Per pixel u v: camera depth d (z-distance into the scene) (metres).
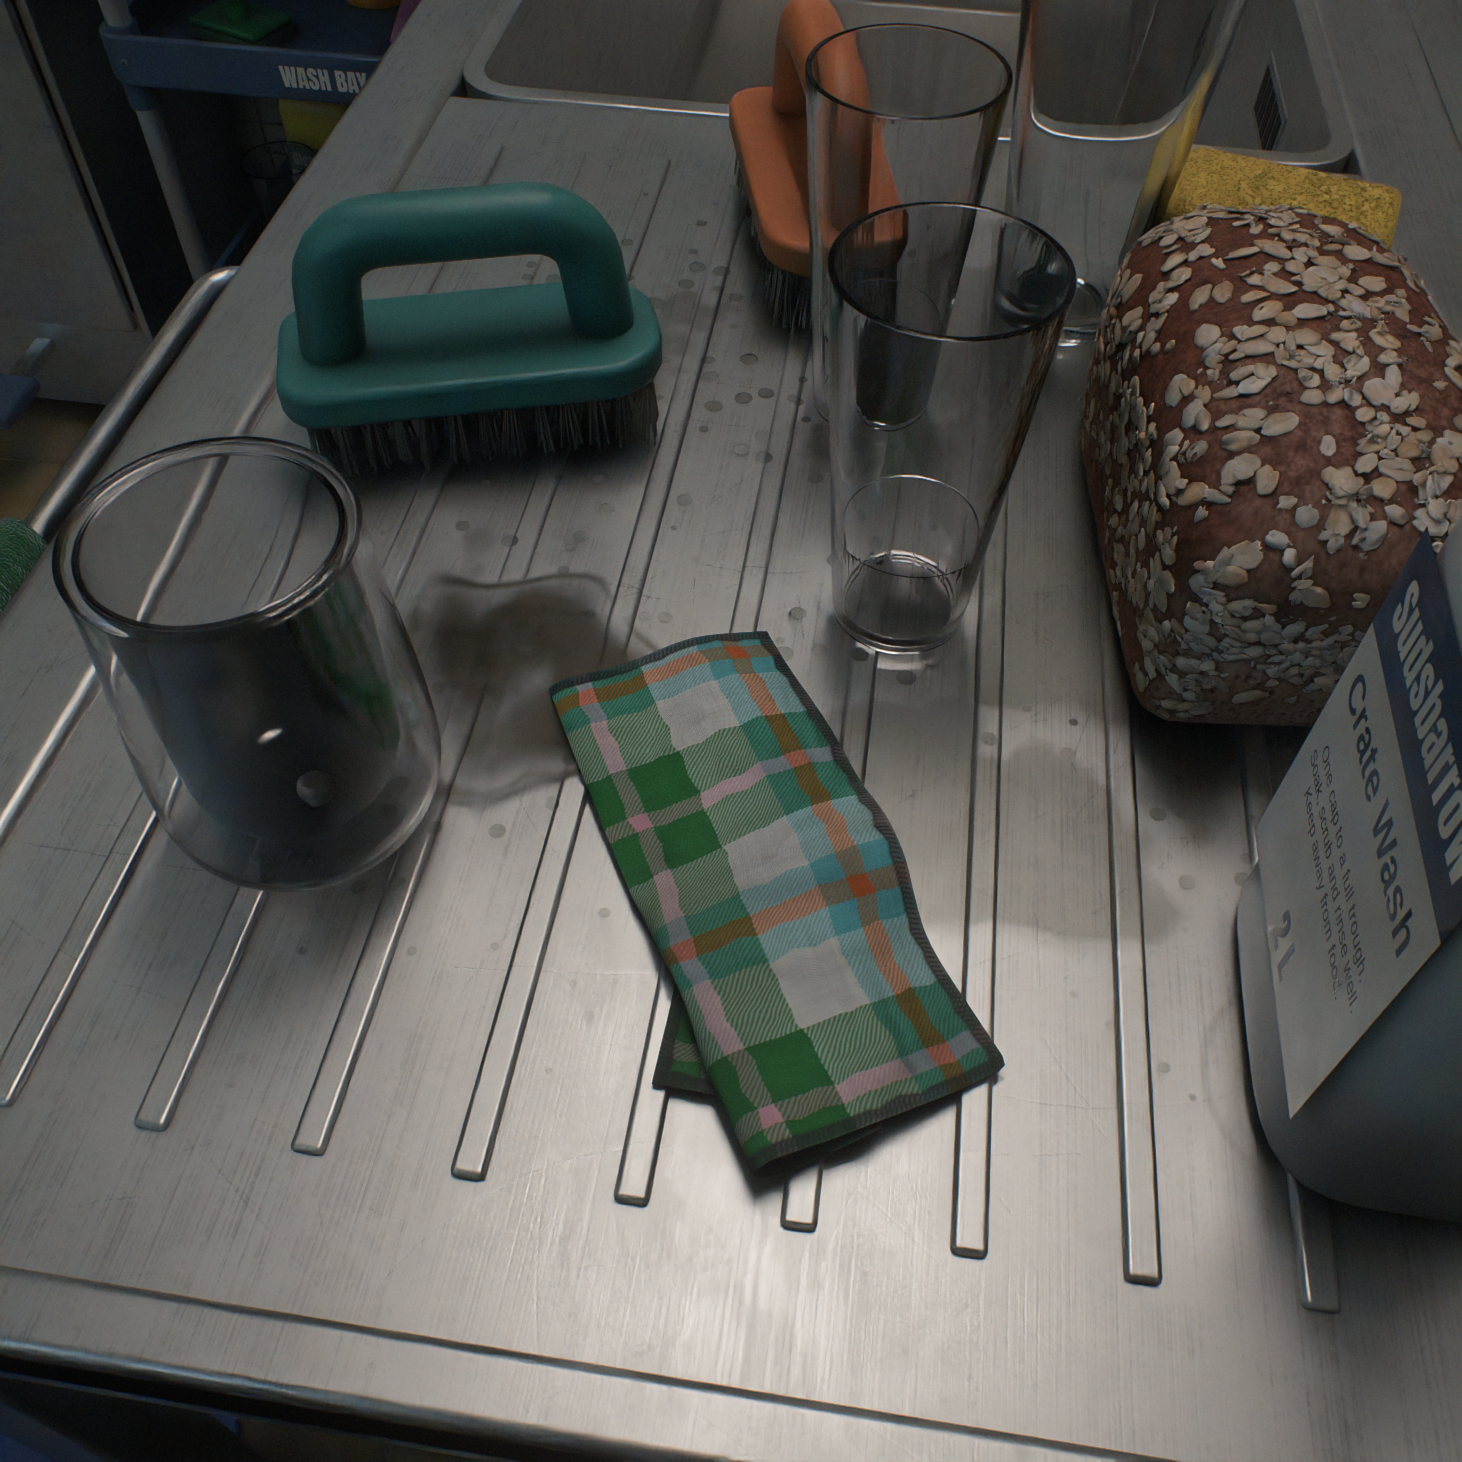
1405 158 0.701
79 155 1.504
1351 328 0.401
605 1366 0.328
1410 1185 0.332
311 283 0.482
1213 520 0.391
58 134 1.477
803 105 0.630
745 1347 0.333
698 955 0.382
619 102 0.730
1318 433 0.384
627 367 0.512
